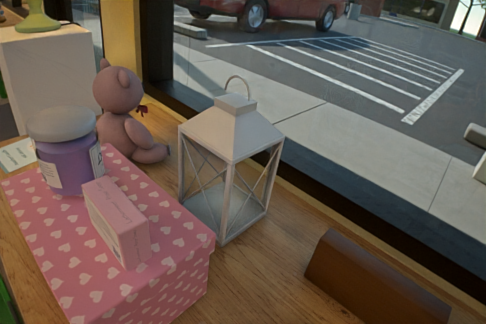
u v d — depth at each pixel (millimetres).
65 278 266
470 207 1433
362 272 376
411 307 337
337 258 400
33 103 723
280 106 2289
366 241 549
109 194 291
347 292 408
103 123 595
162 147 662
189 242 328
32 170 395
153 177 636
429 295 343
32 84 699
